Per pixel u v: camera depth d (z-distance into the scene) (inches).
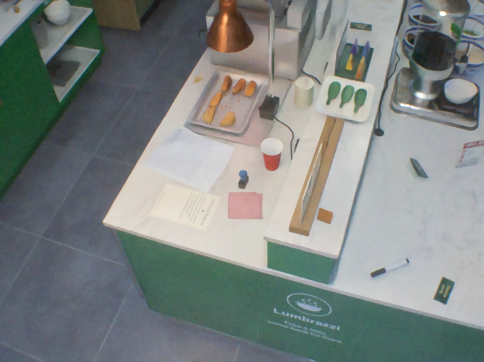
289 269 65.08
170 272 77.84
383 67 77.59
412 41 91.80
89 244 106.92
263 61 85.72
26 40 106.48
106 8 145.98
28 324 96.11
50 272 103.01
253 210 71.85
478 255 66.78
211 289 77.75
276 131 80.76
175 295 84.43
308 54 90.35
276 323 79.98
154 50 144.35
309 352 85.45
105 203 113.14
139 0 145.02
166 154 78.31
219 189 74.37
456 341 66.57
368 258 67.14
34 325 95.99
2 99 104.15
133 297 99.58
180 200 73.32
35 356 92.20
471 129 80.18
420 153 77.55
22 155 115.54
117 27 150.62
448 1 69.49
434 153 77.50
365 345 76.29
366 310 68.06
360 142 68.61
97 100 132.82
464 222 69.97
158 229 70.56
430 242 68.26
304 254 61.13
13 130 110.24
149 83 136.03
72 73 132.90
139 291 88.48
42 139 124.49
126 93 134.01
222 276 73.00
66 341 94.09
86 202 113.40
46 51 117.46
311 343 82.05
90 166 119.55
